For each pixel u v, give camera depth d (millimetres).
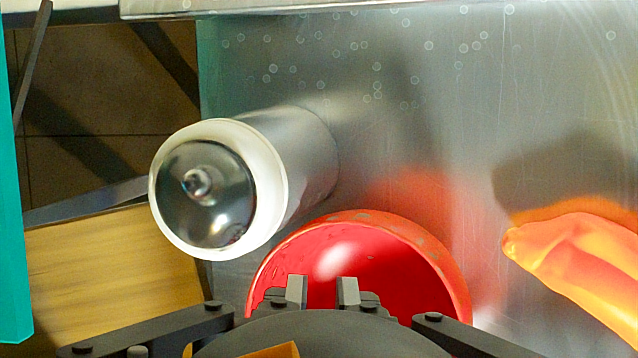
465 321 465
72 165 1623
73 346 213
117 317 701
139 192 1167
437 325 249
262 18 555
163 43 1527
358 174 553
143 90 1554
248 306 497
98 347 218
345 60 543
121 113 1574
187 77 1524
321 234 526
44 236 710
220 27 565
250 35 559
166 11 476
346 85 546
